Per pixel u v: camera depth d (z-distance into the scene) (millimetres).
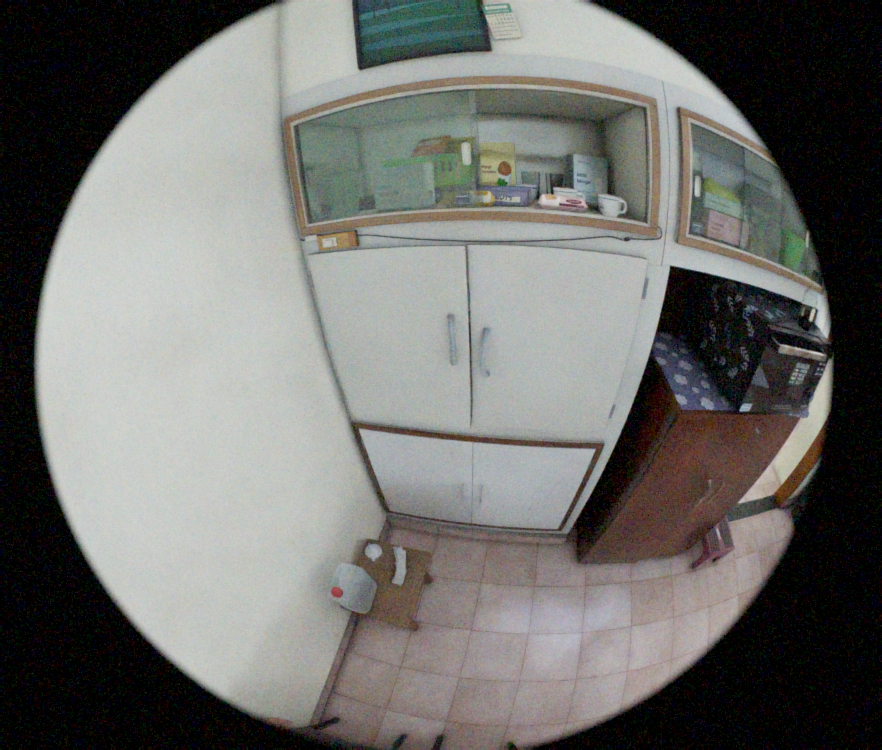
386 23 424
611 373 887
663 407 847
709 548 1066
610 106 543
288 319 876
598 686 752
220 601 509
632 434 1094
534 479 1260
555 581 1387
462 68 502
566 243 723
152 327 427
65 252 192
